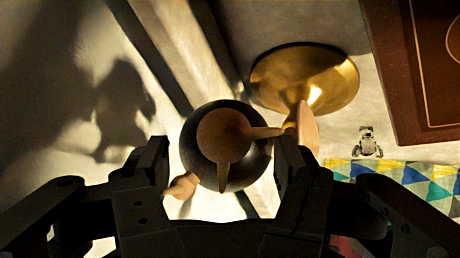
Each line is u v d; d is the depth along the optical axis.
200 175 0.204
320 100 0.356
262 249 0.083
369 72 0.353
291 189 0.113
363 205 0.128
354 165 0.481
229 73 0.349
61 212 0.117
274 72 0.352
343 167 0.488
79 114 0.230
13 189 0.184
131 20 0.285
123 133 0.269
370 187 0.126
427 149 0.435
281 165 0.159
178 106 0.347
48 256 0.112
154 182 0.143
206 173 0.201
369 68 0.350
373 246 0.129
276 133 0.170
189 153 0.203
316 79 0.345
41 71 0.204
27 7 0.197
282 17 0.318
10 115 0.185
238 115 0.166
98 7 0.251
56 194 0.120
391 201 0.117
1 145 0.179
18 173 0.187
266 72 0.356
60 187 0.124
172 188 0.171
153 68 0.310
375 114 0.400
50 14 0.212
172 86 0.338
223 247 0.097
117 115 0.264
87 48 0.239
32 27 0.200
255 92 0.387
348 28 0.317
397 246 0.112
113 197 0.108
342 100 0.370
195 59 0.283
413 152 0.444
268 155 0.211
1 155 0.179
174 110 0.339
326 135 0.442
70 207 0.121
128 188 0.124
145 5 0.238
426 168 0.455
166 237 0.087
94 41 0.246
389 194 0.121
